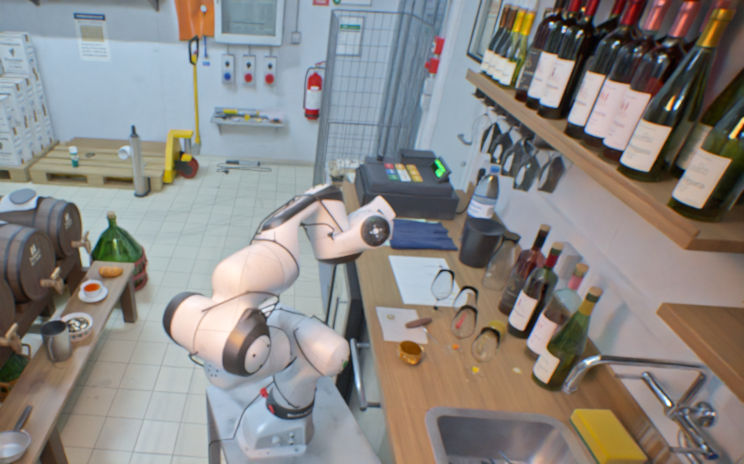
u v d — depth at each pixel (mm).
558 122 1279
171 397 2401
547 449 1213
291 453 1259
